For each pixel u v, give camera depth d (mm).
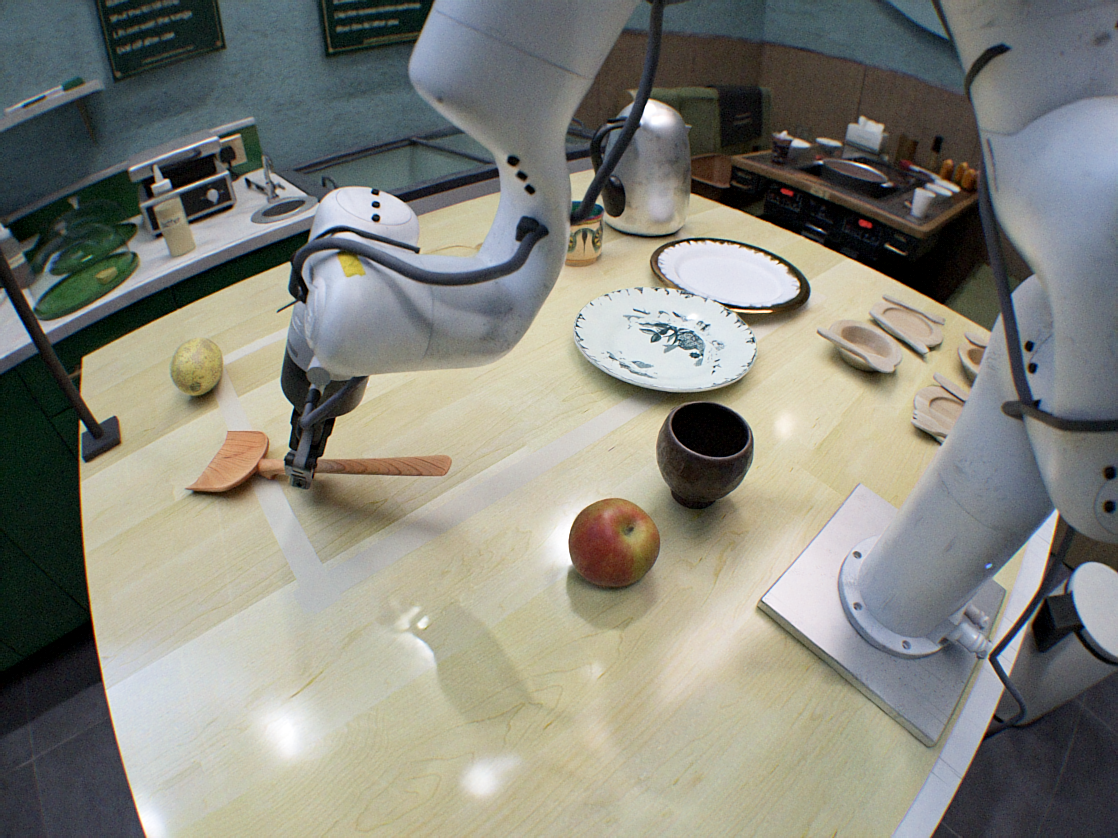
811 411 602
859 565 419
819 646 378
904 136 2029
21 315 418
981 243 2088
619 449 559
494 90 192
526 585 443
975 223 2067
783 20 2302
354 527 485
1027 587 408
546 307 768
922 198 1426
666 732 348
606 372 608
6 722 918
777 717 350
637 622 416
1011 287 1857
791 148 1806
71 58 847
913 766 305
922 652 353
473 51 182
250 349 711
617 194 897
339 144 1542
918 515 326
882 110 2166
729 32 2294
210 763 313
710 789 315
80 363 837
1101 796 753
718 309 718
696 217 1049
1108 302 119
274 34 1189
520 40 178
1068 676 783
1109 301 119
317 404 370
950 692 333
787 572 430
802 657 384
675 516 494
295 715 350
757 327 734
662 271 802
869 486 514
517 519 494
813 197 1691
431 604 428
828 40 2183
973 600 391
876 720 337
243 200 1165
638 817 303
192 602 415
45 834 738
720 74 2416
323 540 473
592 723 355
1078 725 913
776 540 470
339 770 323
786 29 2323
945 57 1766
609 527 407
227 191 1081
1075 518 174
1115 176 100
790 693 363
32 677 1037
